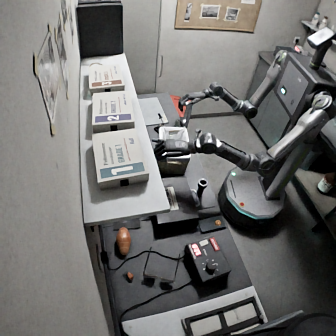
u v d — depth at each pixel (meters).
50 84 0.420
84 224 0.631
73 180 0.584
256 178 2.170
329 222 1.968
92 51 1.207
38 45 0.346
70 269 0.380
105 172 0.692
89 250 0.648
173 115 1.692
